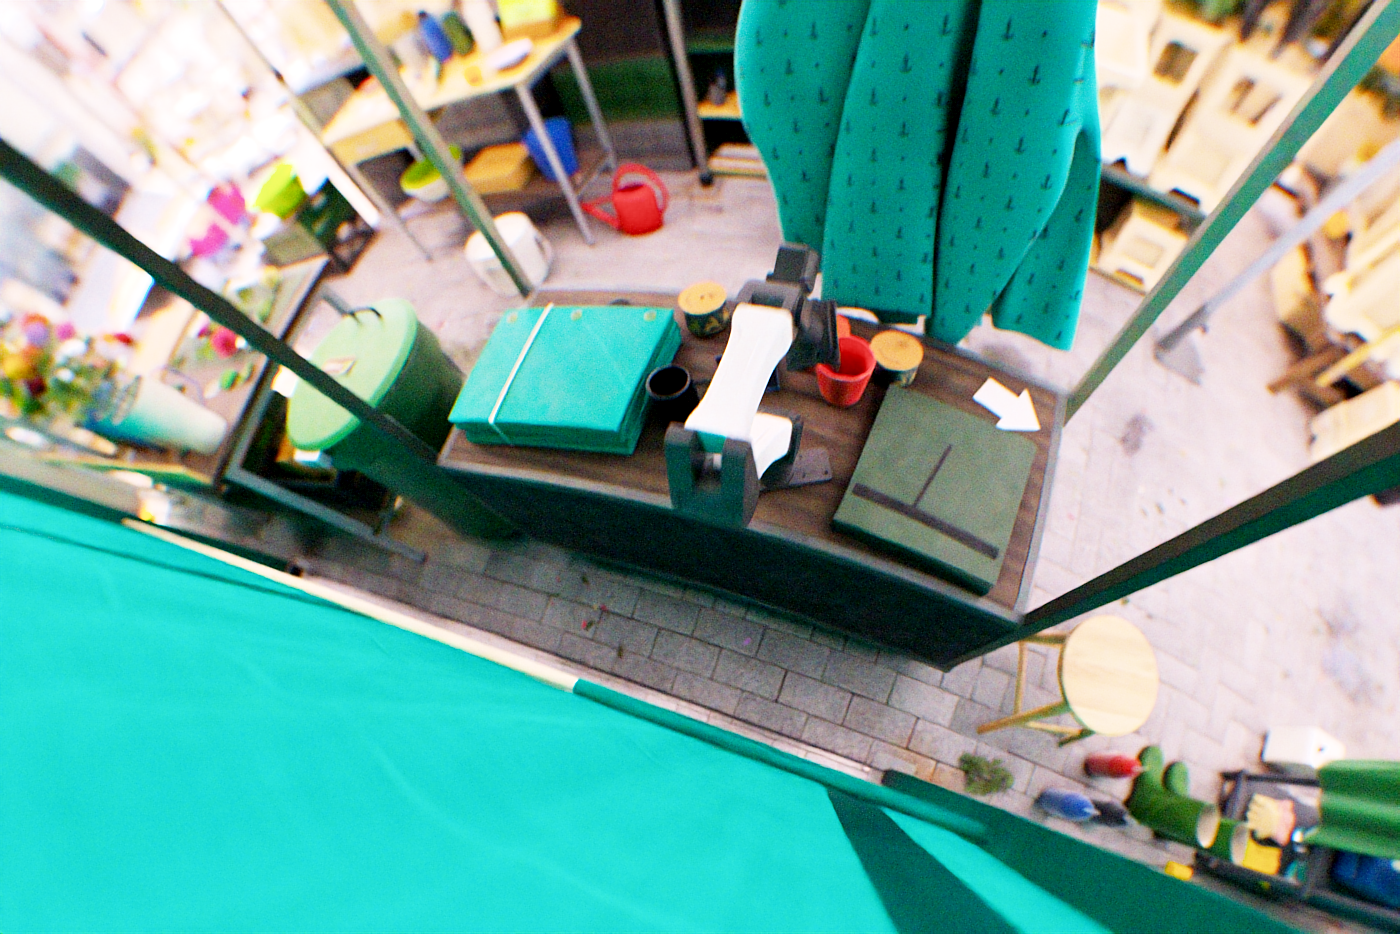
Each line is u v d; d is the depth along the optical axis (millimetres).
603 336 714
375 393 718
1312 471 188
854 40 267
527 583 1566
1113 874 322
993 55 229
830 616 1168
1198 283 1156
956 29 220
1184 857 1293
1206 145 599
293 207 1233
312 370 500
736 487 458
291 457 1177
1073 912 379
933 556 700
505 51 686
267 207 1148
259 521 1767
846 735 1441
